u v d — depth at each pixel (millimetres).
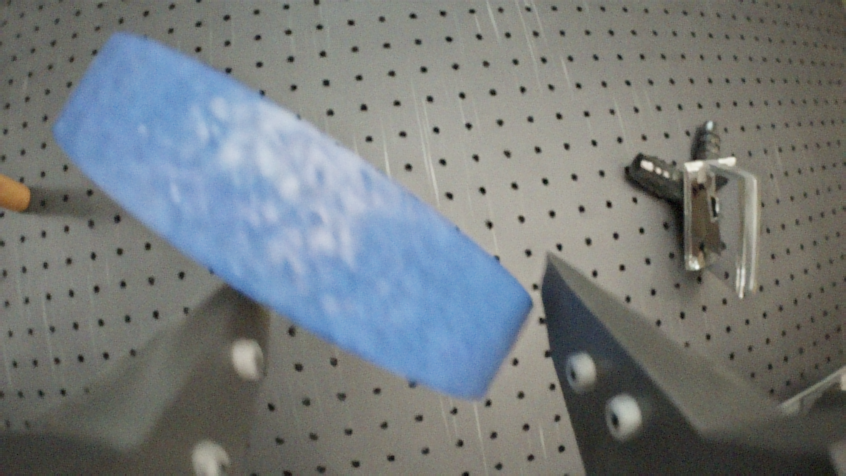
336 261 70
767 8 457
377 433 338
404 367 78
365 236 72
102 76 76
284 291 68
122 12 359
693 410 58
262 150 68
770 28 452
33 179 328
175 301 333
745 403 58
